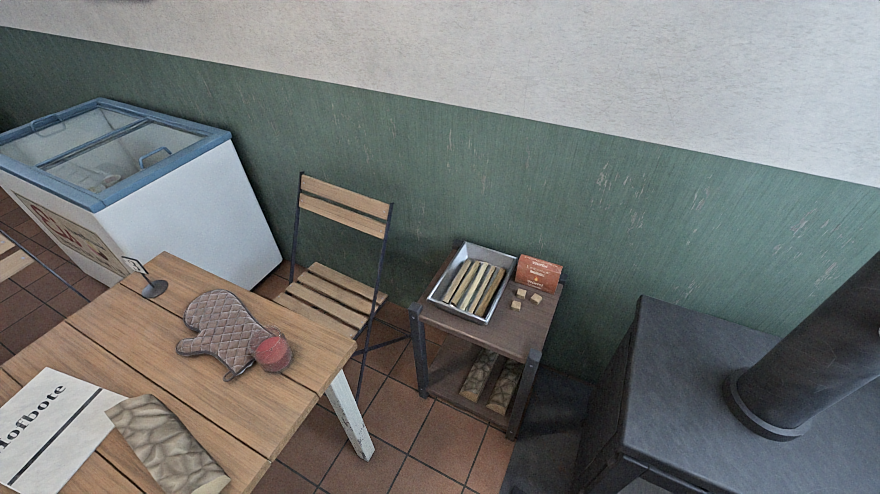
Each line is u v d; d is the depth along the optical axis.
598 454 0.953
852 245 0.833
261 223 1.902
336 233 1.776
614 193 1.019
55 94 2.230
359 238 1.715
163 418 0.755
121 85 1.819
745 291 1.023
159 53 1.527
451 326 1.136
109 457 0.741
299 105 1.351
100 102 1.879
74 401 0.822
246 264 1.892
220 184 1.628
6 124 3.028
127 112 1.816
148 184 1.362
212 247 1.685
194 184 1.521
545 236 1.221
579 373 1.606
